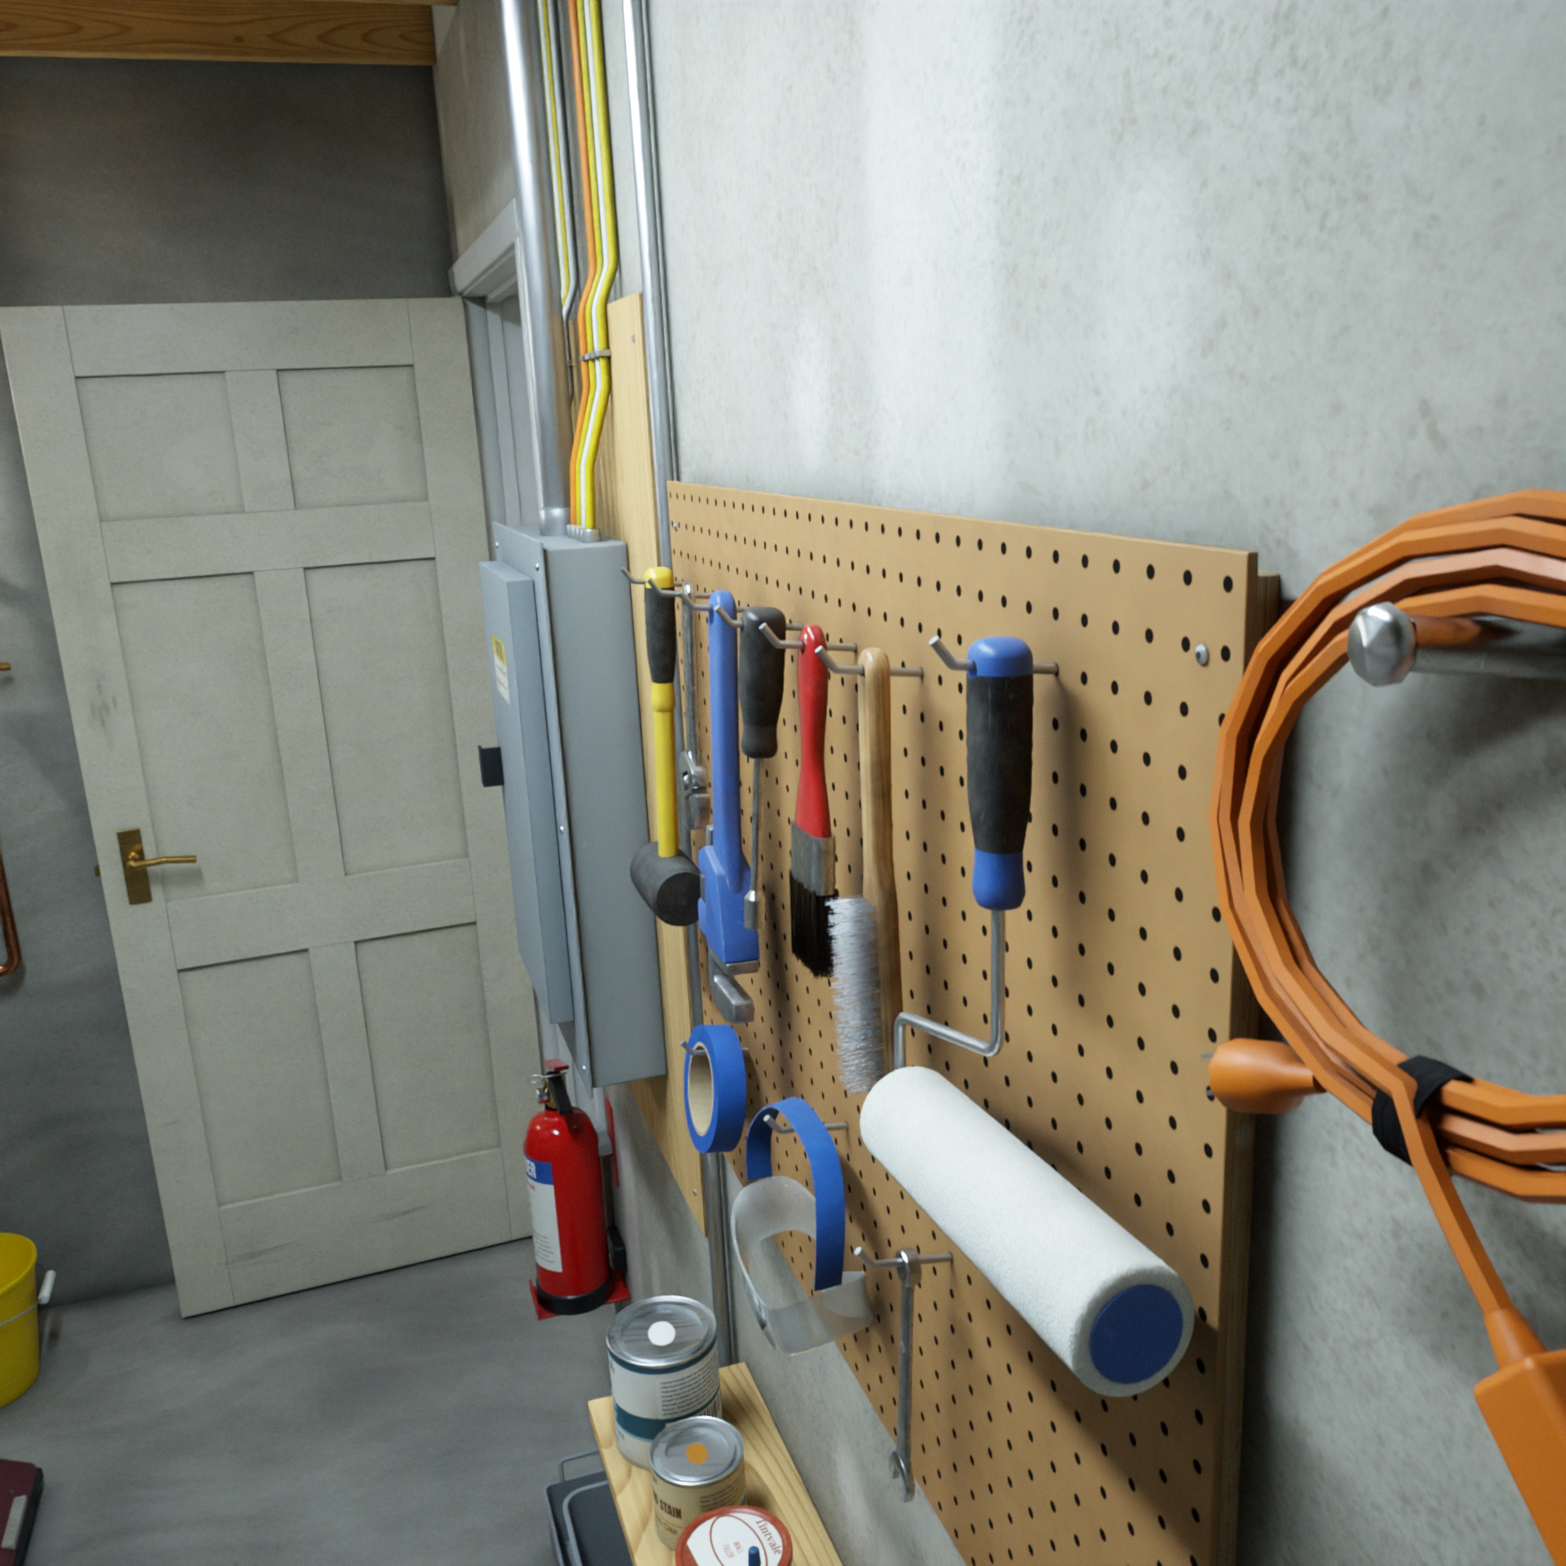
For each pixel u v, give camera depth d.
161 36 2.511
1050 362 0.656
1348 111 0.457
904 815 0.842
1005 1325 0.795
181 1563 2.353
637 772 1.567
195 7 2.517
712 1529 1.220
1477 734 0.438
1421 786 0.464
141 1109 3.031
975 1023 0.781
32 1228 3.018
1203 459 0.554
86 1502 2.500
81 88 2.565
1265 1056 0.461
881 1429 1.110
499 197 2.148
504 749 1.750
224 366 2.609
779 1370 1.404
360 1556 2.349
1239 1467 0.621
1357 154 0.455
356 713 2.848
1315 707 0.509
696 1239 1.721
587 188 1.508
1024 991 0.717
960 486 0.762
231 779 2.795
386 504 2.763
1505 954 0.439
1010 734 0.624
